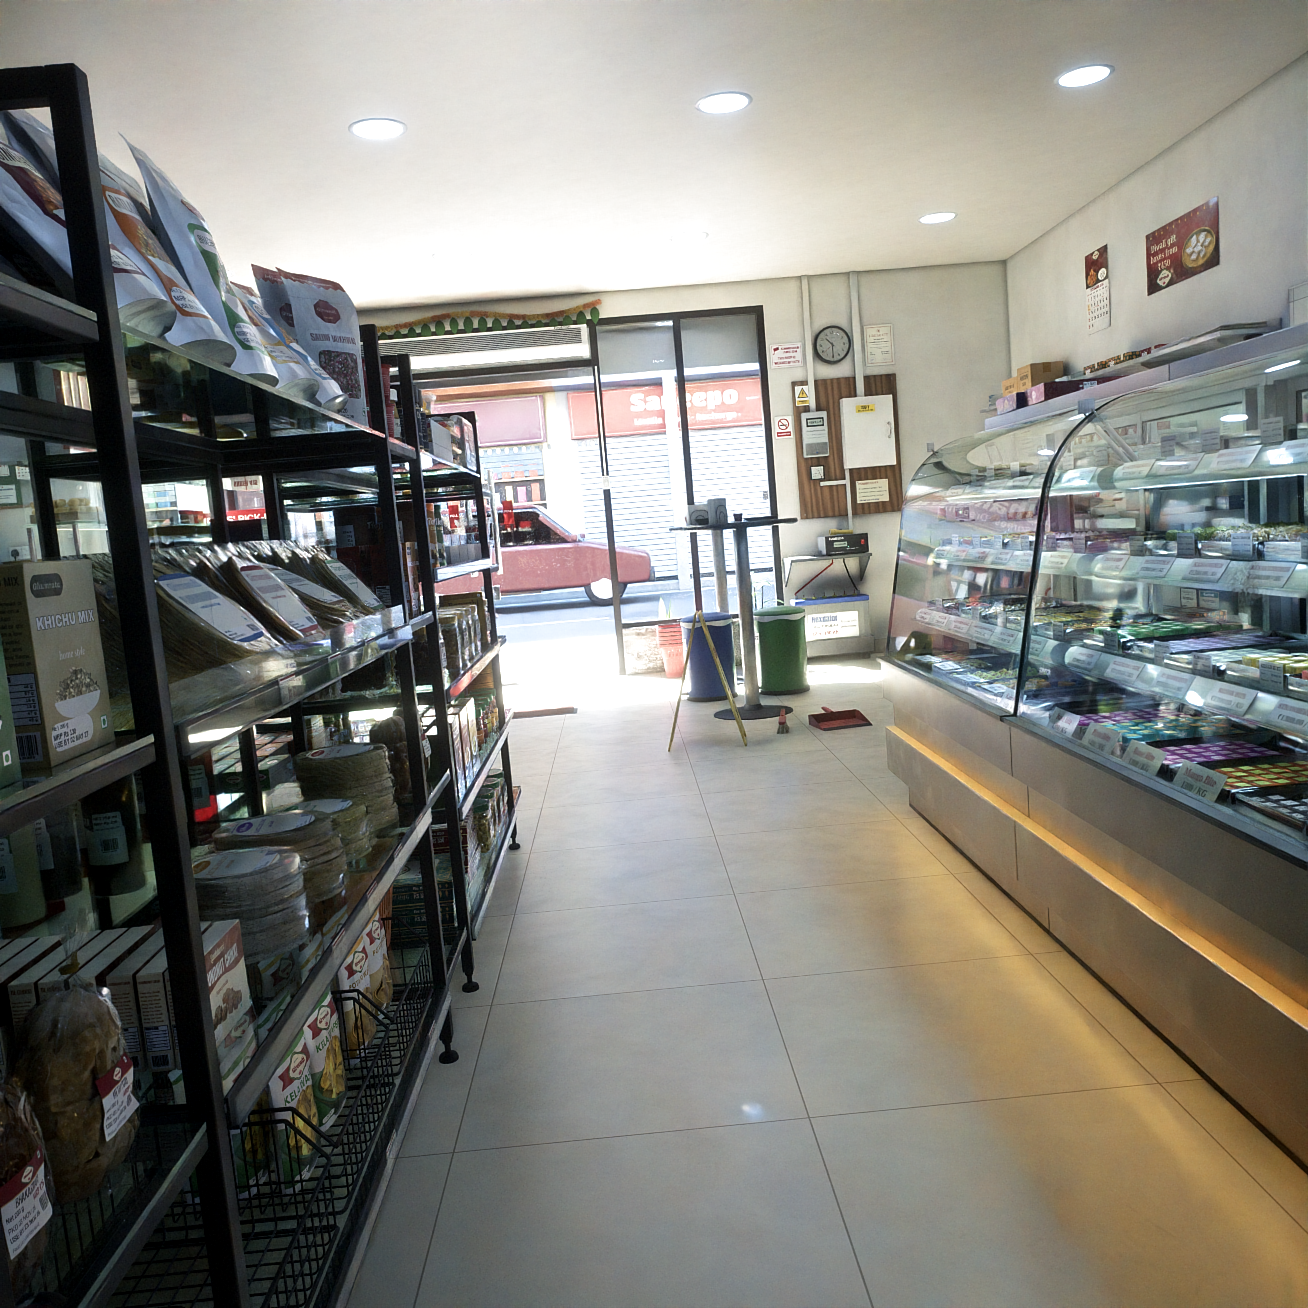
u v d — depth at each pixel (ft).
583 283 24.456
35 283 3.398
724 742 17.349
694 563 26.202
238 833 5.309
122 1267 2.750
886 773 14.425
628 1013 7.913
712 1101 6.612
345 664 5.407
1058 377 22.720
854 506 26.109
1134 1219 5.225
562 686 25.367
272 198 16.933
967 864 10.537
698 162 16.932
